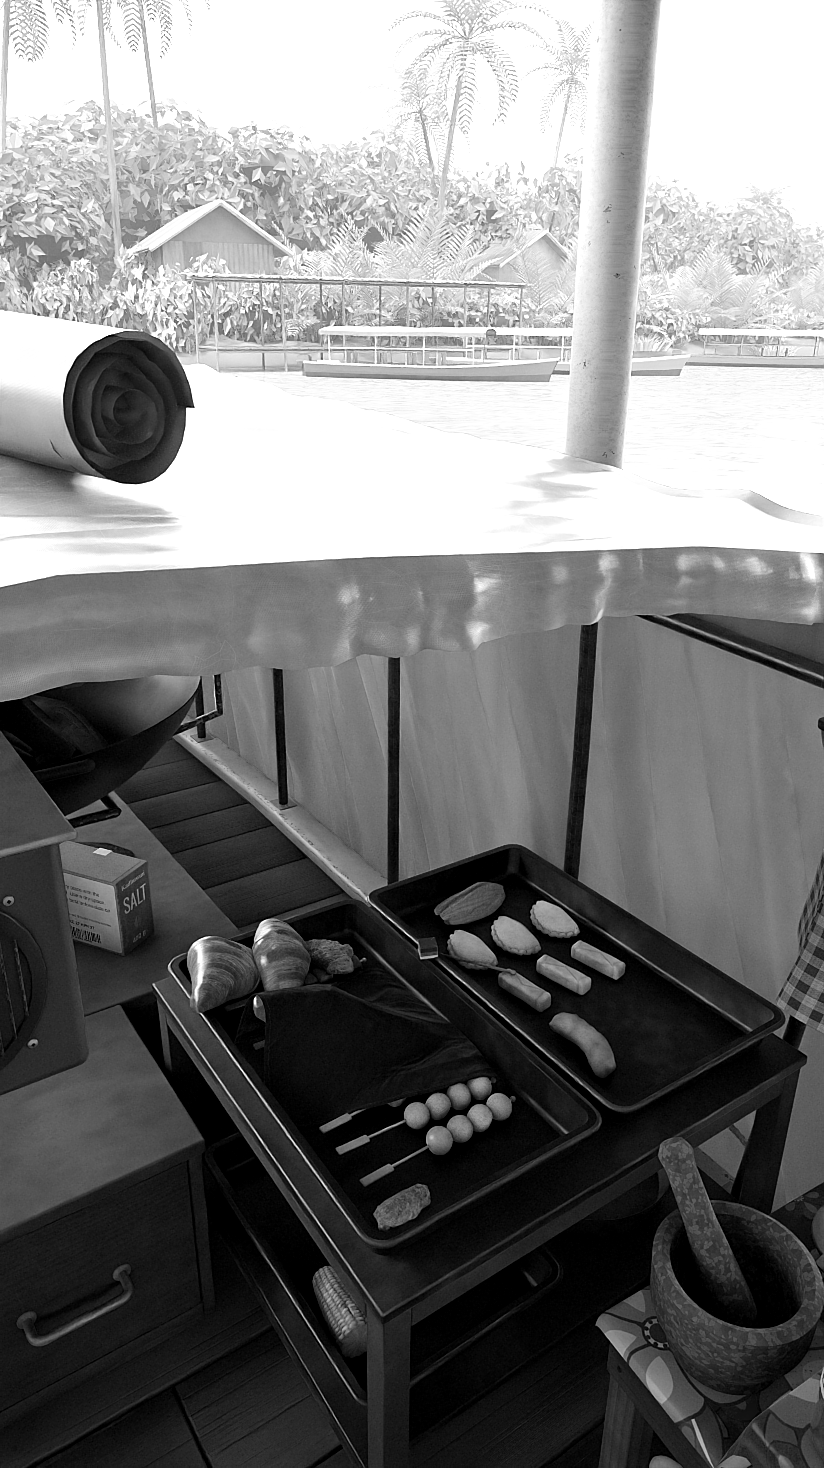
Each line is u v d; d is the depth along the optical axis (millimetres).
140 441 668
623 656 1432
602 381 1434
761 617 683
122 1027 1362
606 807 1559
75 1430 1157
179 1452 1136
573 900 1440
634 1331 959
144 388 679
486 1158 1017
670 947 1297
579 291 1415
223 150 44102
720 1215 970
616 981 1293
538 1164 961
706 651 1283
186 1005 1243
